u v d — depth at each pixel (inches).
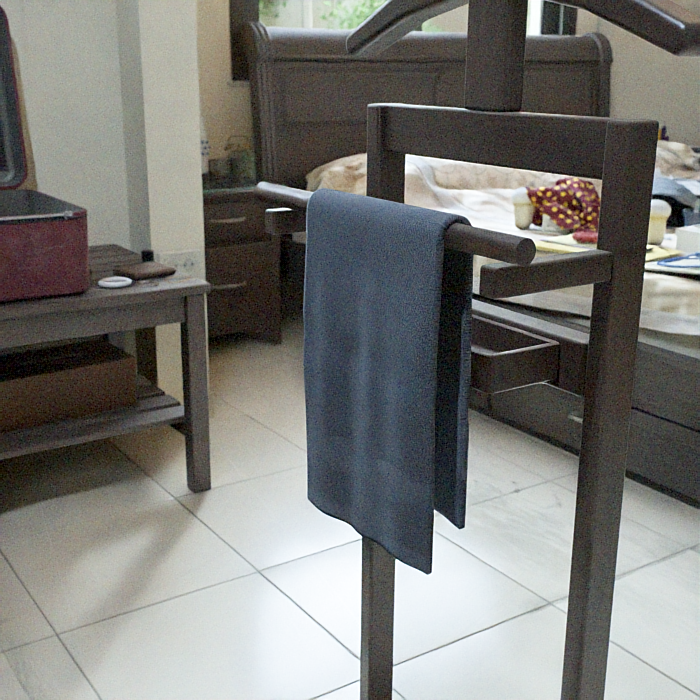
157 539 81.38
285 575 75.82
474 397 110.26
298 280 139.11
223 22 138.12
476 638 67.85
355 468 36.72
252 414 110.25
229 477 93.53
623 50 183.57
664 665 65.05
